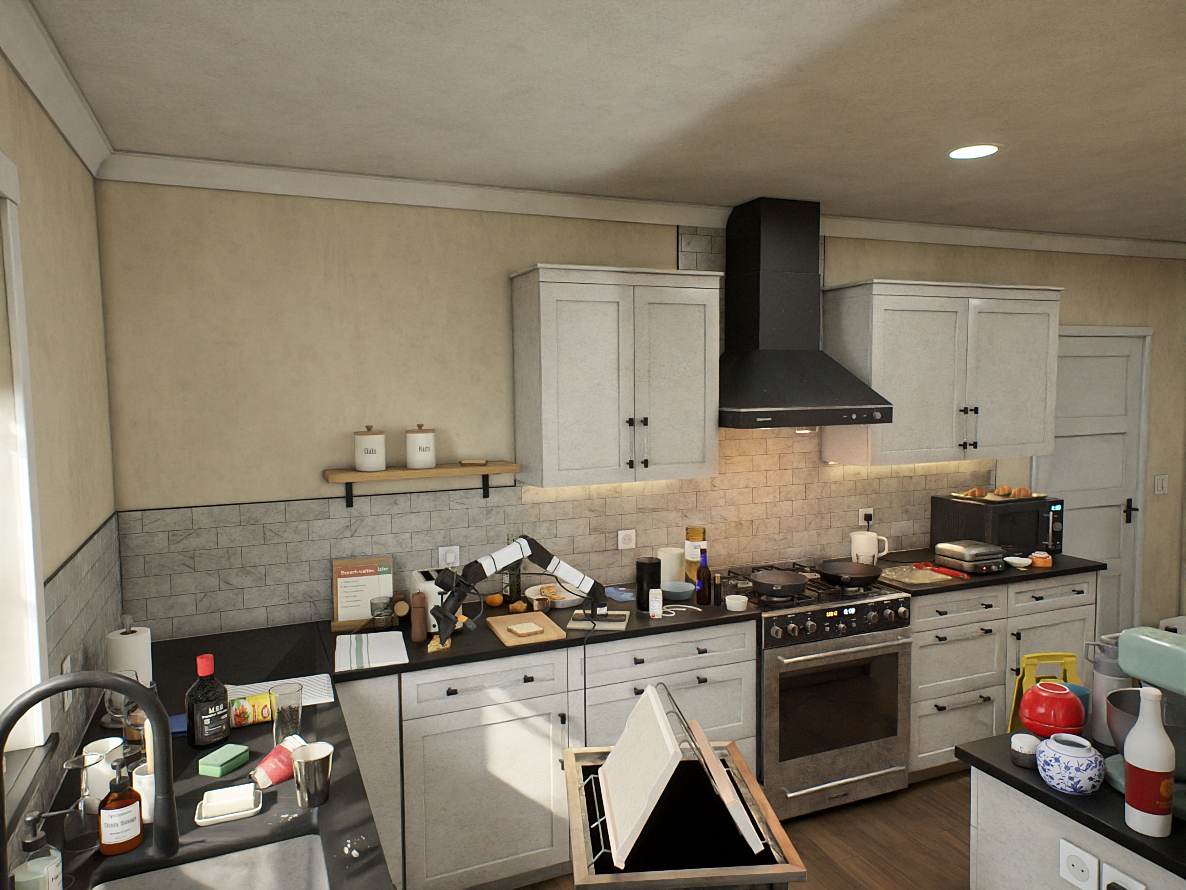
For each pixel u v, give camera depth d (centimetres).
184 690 245.0
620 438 321.0
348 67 201.4
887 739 348.2
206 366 292.8
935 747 364.9
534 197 331.9
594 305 313.5
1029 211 388.7
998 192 347.1
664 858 218.5
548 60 197.5
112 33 182.8
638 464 325.0
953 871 305.9
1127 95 230.4
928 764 362.9
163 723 126.7
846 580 325.6
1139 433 496.8
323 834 166.3
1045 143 275.4
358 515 316.5
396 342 318.4
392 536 322.3
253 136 257.3
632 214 352.5
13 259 165.5
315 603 312.5
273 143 264.7
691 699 312.5
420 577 300.9
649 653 303.8
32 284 186.7
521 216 334.9
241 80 210.1
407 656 271.5
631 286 318.4
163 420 288.6
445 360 326.5
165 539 290.8
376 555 320.3
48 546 189.8
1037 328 408.8
